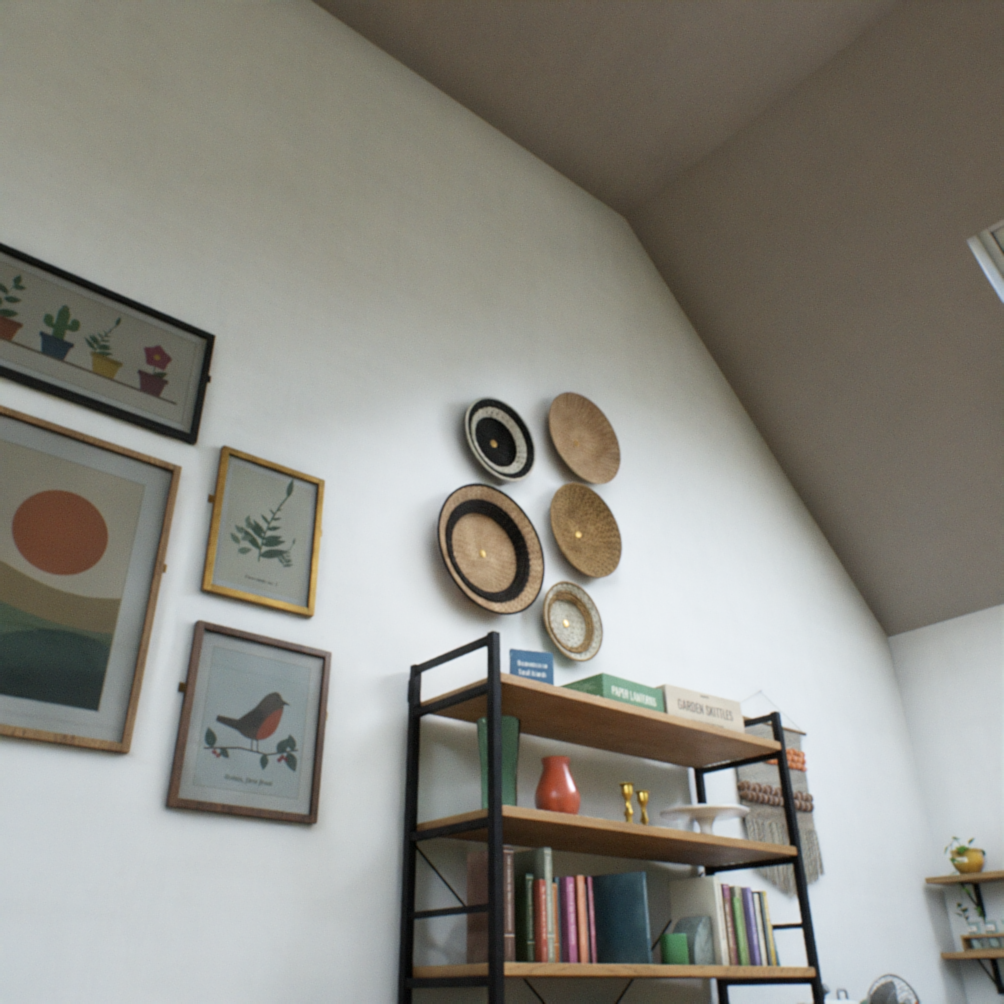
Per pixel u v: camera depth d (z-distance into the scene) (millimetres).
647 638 3258
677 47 3530
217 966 1920
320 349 2748
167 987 1844
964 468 3952
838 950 3313
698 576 3609
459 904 2356
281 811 2113
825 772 3684
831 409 4156
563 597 3011
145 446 2254
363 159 3209
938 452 3983
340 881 2168
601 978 2483
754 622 3750
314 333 2756
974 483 3956
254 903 2018
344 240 2993
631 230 4301
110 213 2438
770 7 3390
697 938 2446
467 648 2326
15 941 1707
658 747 2838
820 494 4355
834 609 4231
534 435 3264
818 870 3367
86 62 2572
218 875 1990
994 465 3882
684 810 2717
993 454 3865
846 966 3309
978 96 3376
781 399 4263
